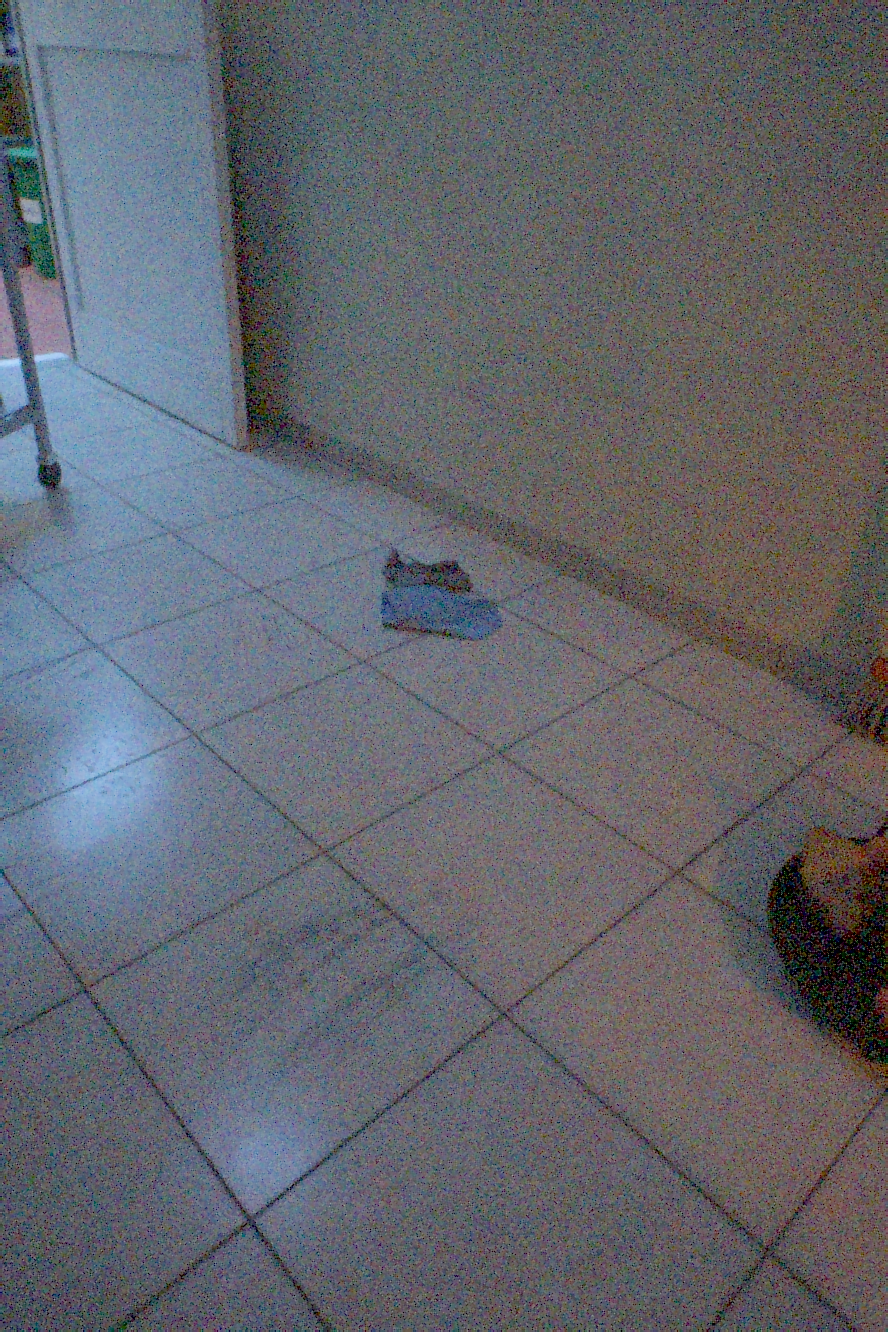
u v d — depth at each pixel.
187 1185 0.915
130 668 1.666
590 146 1.649
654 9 1.482
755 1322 0.837
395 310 2.165
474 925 1.206
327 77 2.066
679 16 1.457
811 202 1.409
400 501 2.348
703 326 1.609
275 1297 0.836
